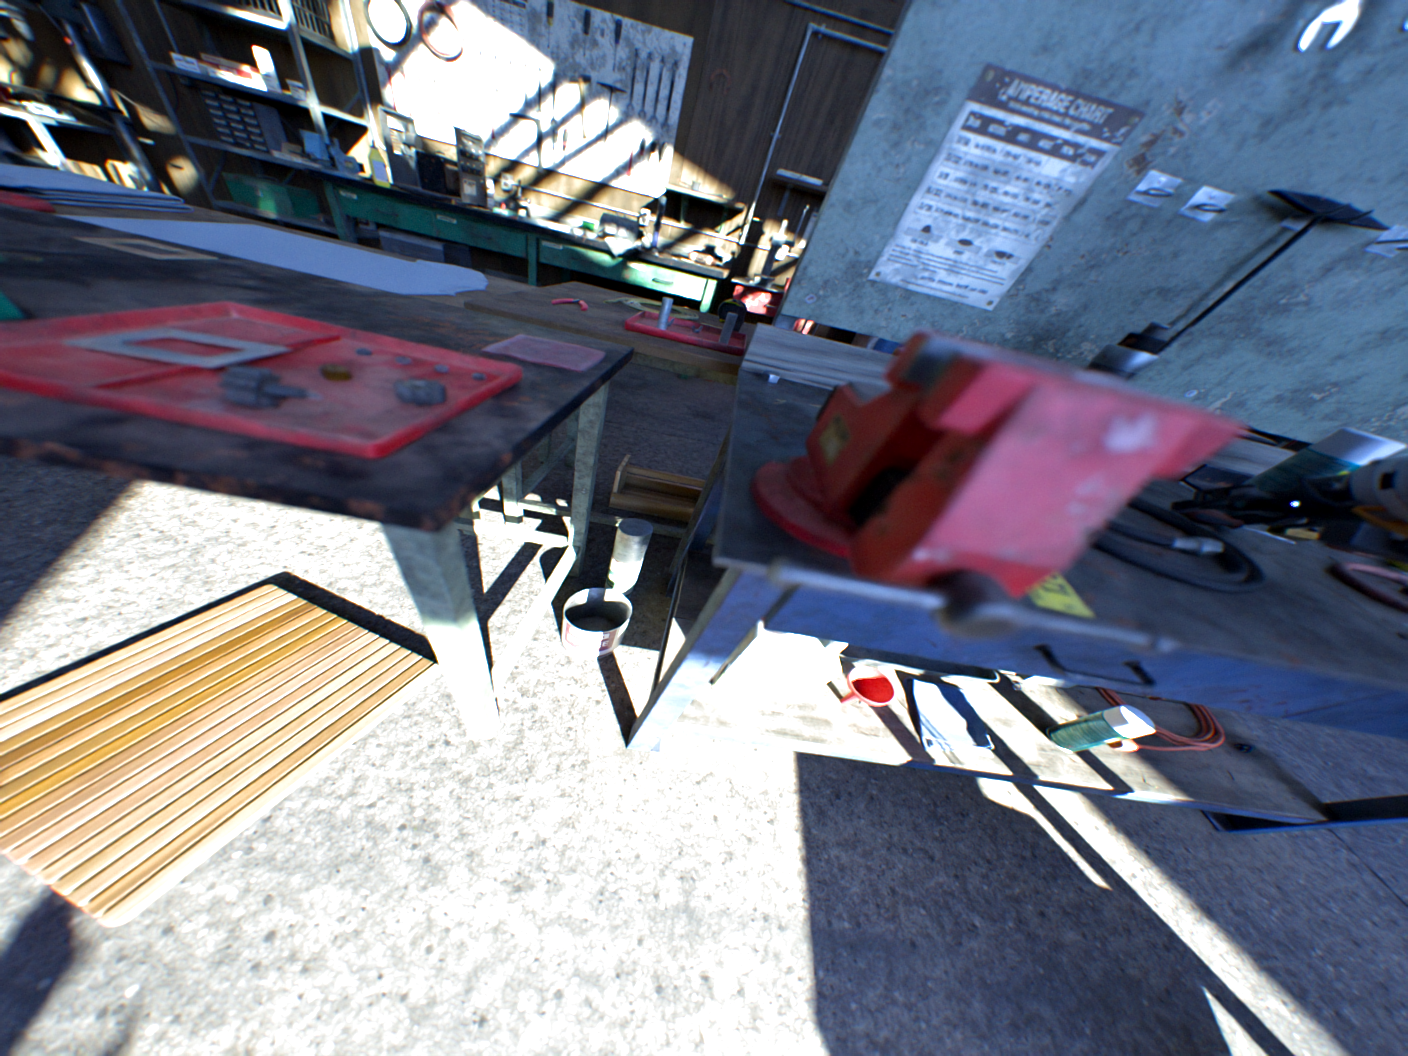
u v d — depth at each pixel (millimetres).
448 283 1073
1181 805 895
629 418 2366
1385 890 992
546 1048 558
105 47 2465
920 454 281
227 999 537
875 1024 639
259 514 1213
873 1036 628
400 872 666
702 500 1103
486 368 525
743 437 508
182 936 570
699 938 676
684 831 792
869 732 835
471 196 2659
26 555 965
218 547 1092
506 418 436
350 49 2478
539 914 660
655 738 819
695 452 2180
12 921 551
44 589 910
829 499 334
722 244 3063
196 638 856
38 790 629
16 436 270
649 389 2850
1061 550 210
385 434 359
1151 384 765
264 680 819
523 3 2285
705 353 871
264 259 895
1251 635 375
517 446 401
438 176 2554
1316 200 546
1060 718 970
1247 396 767
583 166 2781
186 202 3139
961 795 965
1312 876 983
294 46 2203
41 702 717
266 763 713
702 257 2699
